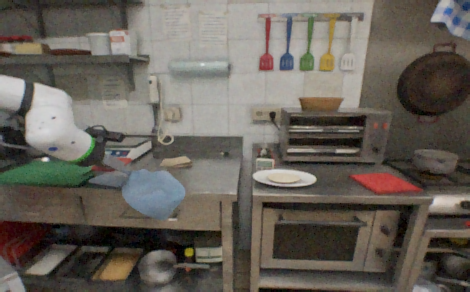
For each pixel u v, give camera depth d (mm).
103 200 952
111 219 978
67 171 1076
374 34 1281
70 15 1342
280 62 1344
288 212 996
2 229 1231
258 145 1467
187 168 1161
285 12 1278
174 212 949
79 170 1089
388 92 1366
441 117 1391
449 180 1105
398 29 1266
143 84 1437
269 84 1396
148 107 1478
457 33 747
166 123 1502
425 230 915
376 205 1009
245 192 1616
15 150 1370
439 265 1359
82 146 653
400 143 1451
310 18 1262
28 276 1179
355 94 1384
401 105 1384
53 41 1391
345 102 1401
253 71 1379
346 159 1197
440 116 1389
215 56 1366
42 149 590
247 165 1556
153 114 1428
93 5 1320
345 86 1374
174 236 1375
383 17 1254
